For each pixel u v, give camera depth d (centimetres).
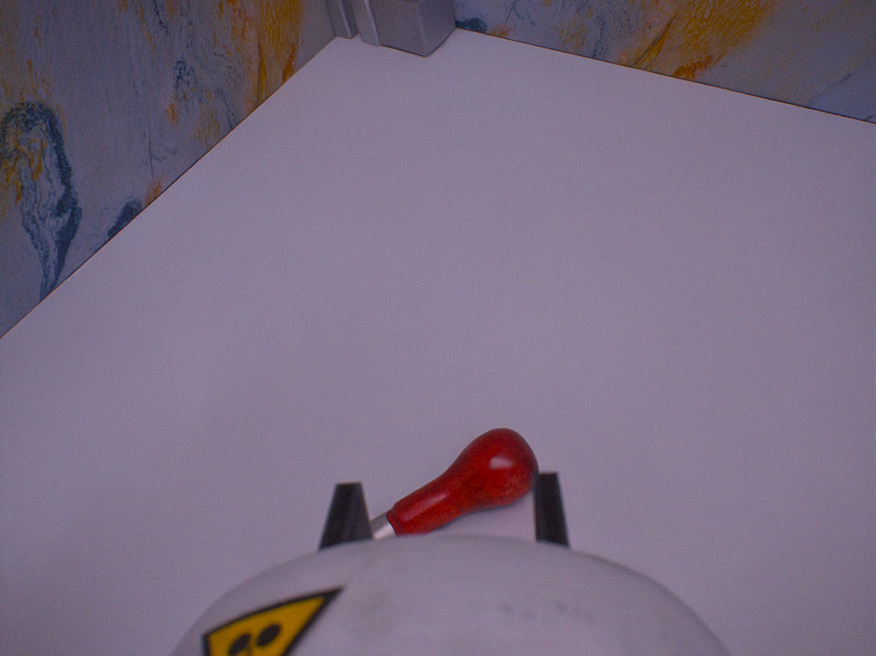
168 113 38.6
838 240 30.5
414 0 41.2
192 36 38.0
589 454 26.6
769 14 33.2
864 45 31.8
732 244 31.3
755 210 32.2
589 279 31.5
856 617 21.9
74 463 30.3
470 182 36.5
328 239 35.8
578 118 38.0
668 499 25.1
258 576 8.2
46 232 35.4
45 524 28.8
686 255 31.4
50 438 31.3
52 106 33.2
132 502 28.7
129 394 32.0
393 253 34.4
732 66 36.3
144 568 26.9
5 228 33.6
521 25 42.2
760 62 35.2
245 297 34.4
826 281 29.3
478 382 29.3
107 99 35.3
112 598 26.4
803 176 32.9
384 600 6.9
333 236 35.8
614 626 6.8
